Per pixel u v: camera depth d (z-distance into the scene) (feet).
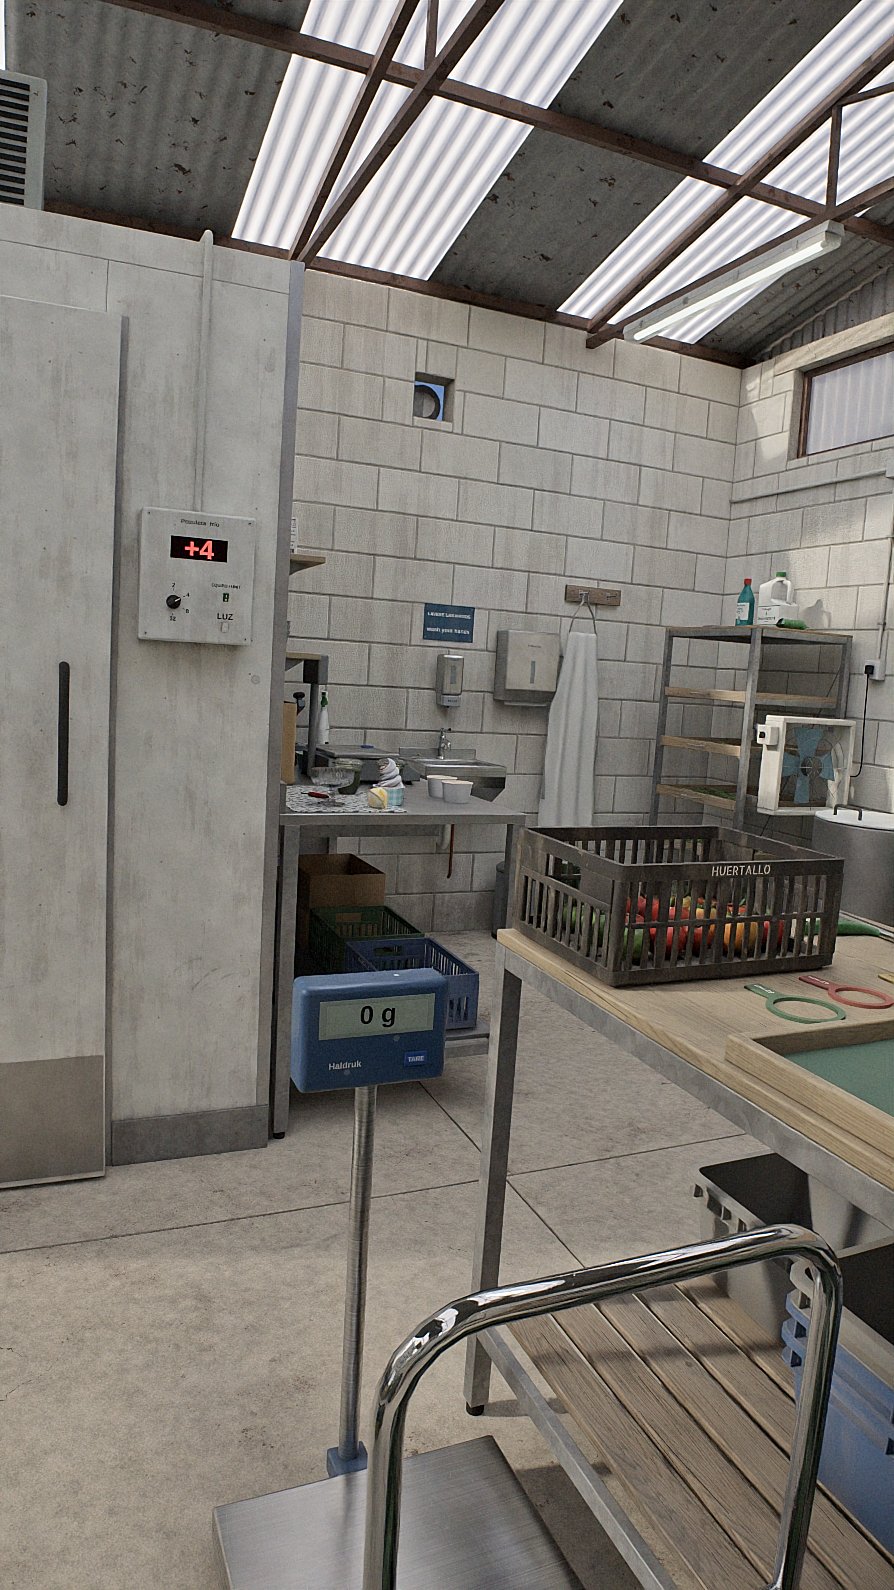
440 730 15.028
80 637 6.976
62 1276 6.367
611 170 12.000
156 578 7.135
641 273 13.828
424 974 4.568
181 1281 6.422
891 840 11.835
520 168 11.894
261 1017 8.193
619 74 10.368
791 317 15.410
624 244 13.557
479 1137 8.788
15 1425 5.047
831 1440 4.037
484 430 14.812
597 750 16.227
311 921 11.416
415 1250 6.973
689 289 12.788
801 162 11.767
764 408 16.008
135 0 9.029
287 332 7.475
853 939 5.309
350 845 14.920
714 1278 5.584
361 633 14.506
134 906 7.652
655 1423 4.477
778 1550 2.706
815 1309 2.609
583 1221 7.487
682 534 16.483
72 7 9.248
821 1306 2.592
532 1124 9.110
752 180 11.632
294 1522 4.301
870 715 13.948
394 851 15.220
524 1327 5.137
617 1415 4.519
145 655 7.416
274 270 7.372
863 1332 3.796
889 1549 3.753
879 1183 2.750
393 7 9.479
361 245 13.484
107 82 10.288
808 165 11.883
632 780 16.786
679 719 16.994
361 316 13.822
